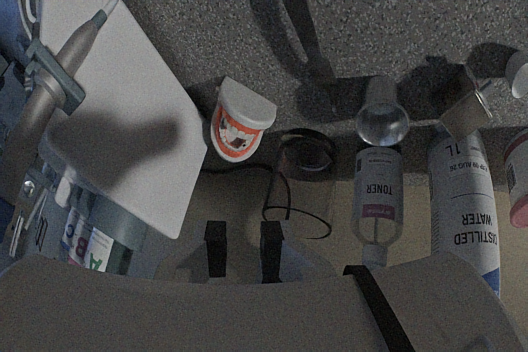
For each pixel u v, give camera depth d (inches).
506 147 6.30
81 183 8.62
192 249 3.25
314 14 6.51
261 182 18.18
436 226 7.31
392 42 6.19
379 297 2.05
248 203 17.84
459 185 6.49
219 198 19.38
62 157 5.37
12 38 52.27
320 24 6.74
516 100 4.58
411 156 10.19
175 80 10.02
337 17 6.31
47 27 3.95
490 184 5.81
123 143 7.71
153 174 9.22
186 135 11.01
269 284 2.40
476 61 4.86
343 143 11.41
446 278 2.27
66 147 5.42
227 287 2.30
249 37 8.01
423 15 4.91
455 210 6.38
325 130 11.09
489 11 3.36
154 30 8.53
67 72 4.16
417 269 2.50
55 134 4.97
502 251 7.86
